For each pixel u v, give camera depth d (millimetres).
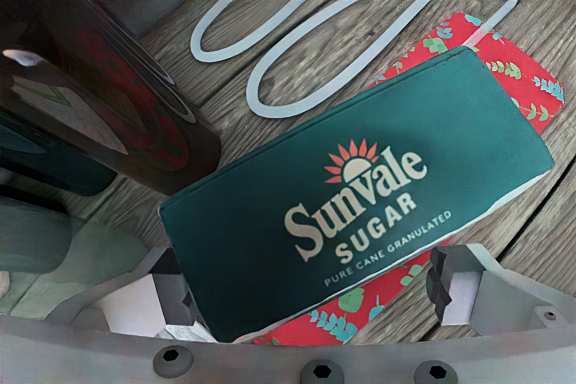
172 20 326
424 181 68
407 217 67
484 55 258
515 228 224
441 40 268
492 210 66
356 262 67
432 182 68
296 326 233
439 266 88
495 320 74
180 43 315
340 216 69
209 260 73
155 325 84
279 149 75
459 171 67
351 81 273
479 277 77
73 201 293
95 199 289
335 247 68
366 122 73
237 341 70
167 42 319
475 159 67
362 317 227
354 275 67
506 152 66
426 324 220
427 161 69
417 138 71
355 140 73
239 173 76
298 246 70
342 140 73
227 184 76
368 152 72
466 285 78
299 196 72
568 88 239
